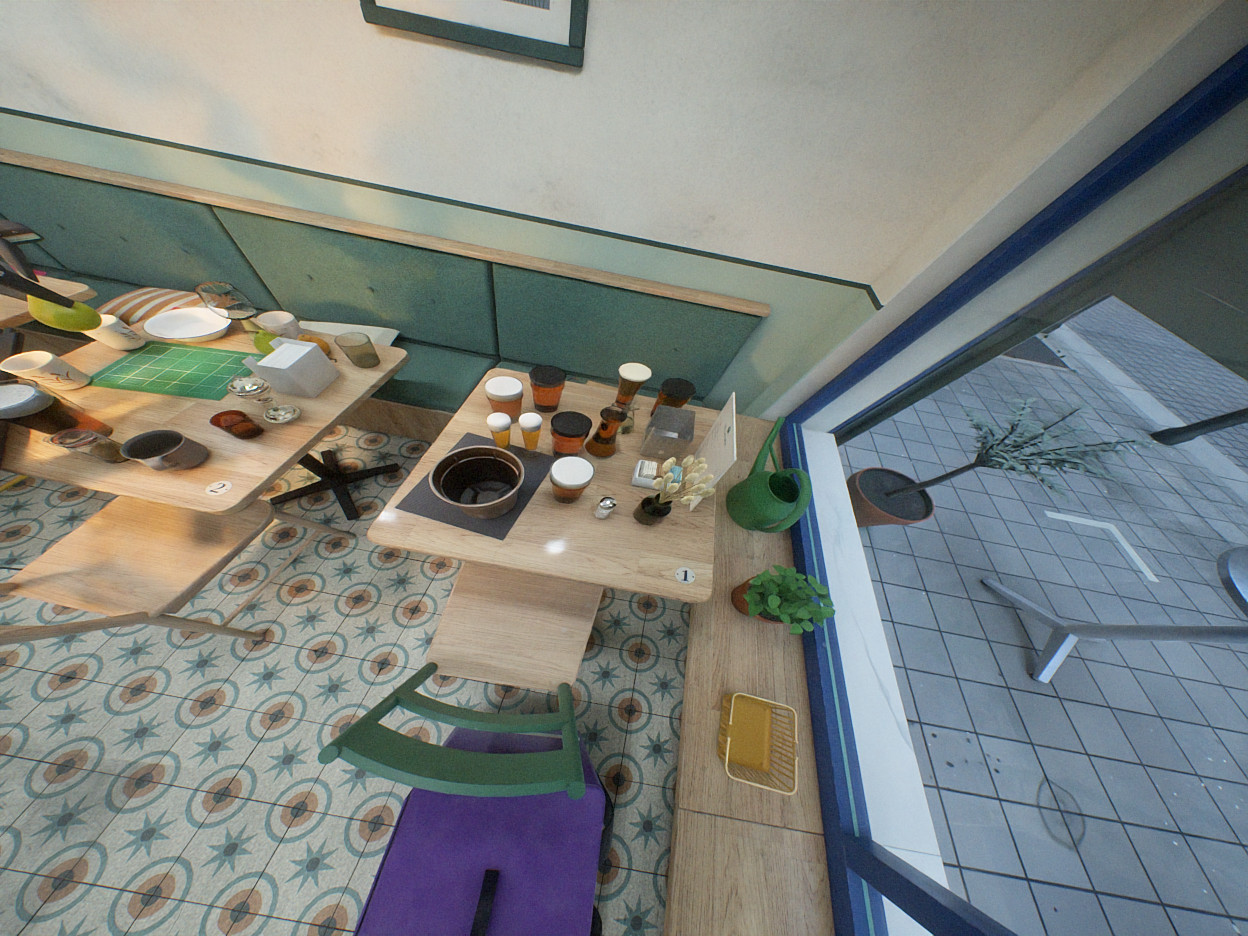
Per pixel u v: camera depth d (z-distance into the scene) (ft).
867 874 1.949
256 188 3.509
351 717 3.381
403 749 1.602
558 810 2.223
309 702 3.409
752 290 3.577
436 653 2.637
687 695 2.636
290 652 3.635
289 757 3.156
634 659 4.019
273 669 3.530
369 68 2.551
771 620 2.708
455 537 2.327
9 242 2.045
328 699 3.442
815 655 2.813
